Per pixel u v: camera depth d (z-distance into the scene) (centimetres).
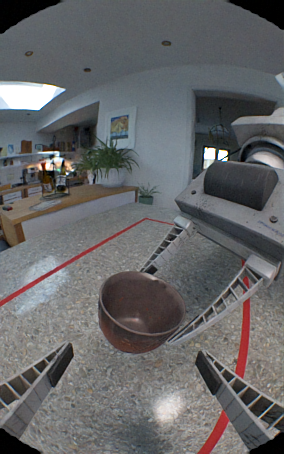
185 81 99.3
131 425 7.8
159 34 44.3
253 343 19.3
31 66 53.4
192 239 62.6
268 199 9.6
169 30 37.6
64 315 25.9
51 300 28.8
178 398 12.3
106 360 18.6
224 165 12.4
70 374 14.7
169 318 13.4
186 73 94.0
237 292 33.6
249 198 10.1
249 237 10.0
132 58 83.5
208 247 56.5
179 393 13.2
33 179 251.9
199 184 16.4
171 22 26.8
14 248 46.5
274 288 32.8
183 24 27.1
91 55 69.7
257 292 32.6
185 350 20.8
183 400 11.9
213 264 45.9
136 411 10.3
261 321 23.8
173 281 38.7
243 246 10.9
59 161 304.8
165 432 6.5
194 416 8.7
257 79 63.2
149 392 13.6
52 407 7.7
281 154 11.1
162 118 127.6
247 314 26.5
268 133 11.1
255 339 20.0
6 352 13.3
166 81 107.0
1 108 107.1
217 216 12.2
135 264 45.2
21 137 210.4
